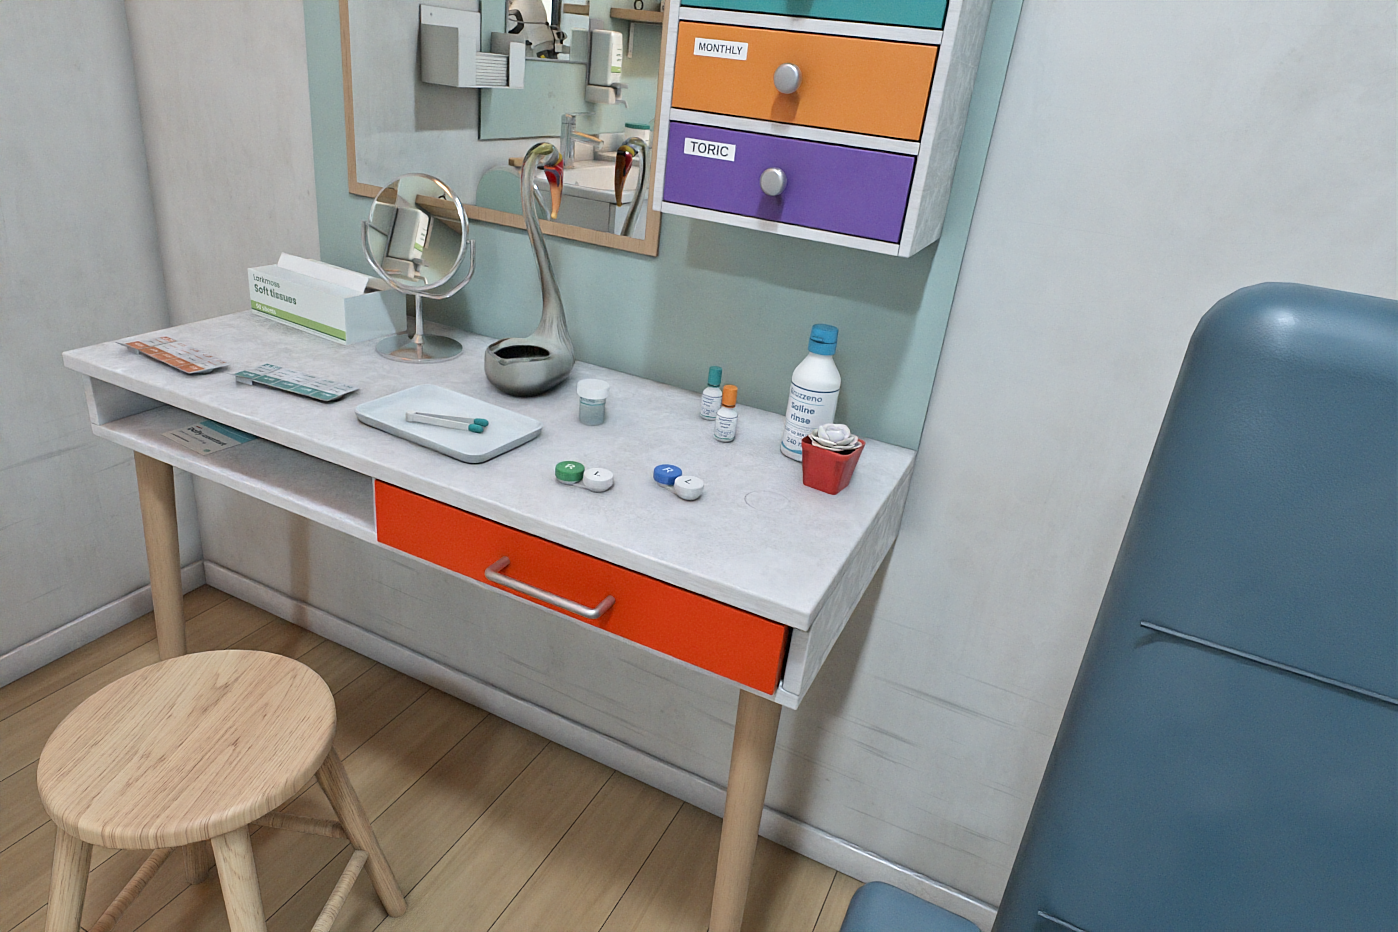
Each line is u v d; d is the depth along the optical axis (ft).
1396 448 1.312
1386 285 2.909
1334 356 1.323
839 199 2.996
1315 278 2.986
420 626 5.645
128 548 5.887
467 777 5.076
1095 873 1.632
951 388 3.648
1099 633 1.627
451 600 5.432
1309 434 1.353
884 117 2.846
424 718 5.471
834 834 4.727
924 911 1.623
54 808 2.859
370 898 4.314
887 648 4.198
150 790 2.960
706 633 2.763
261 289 4.428
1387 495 1.328
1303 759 1.449
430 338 4.326
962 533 3.840
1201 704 1.496
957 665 4.066
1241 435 1.394
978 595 3.905
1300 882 1.489
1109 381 3.376
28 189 4.764
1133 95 3.035
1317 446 1.352
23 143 4.683
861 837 4.653
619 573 2.835
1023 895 1.751
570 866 4.603
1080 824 1.637
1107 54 3.028
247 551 6.193
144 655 5.723
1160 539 1.499
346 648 5.998
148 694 3.364
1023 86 3.169
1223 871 1.537
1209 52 2.905
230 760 3.116
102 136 5.033
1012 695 3.996
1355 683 1.396
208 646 5.868
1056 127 3.167
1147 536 1.523
